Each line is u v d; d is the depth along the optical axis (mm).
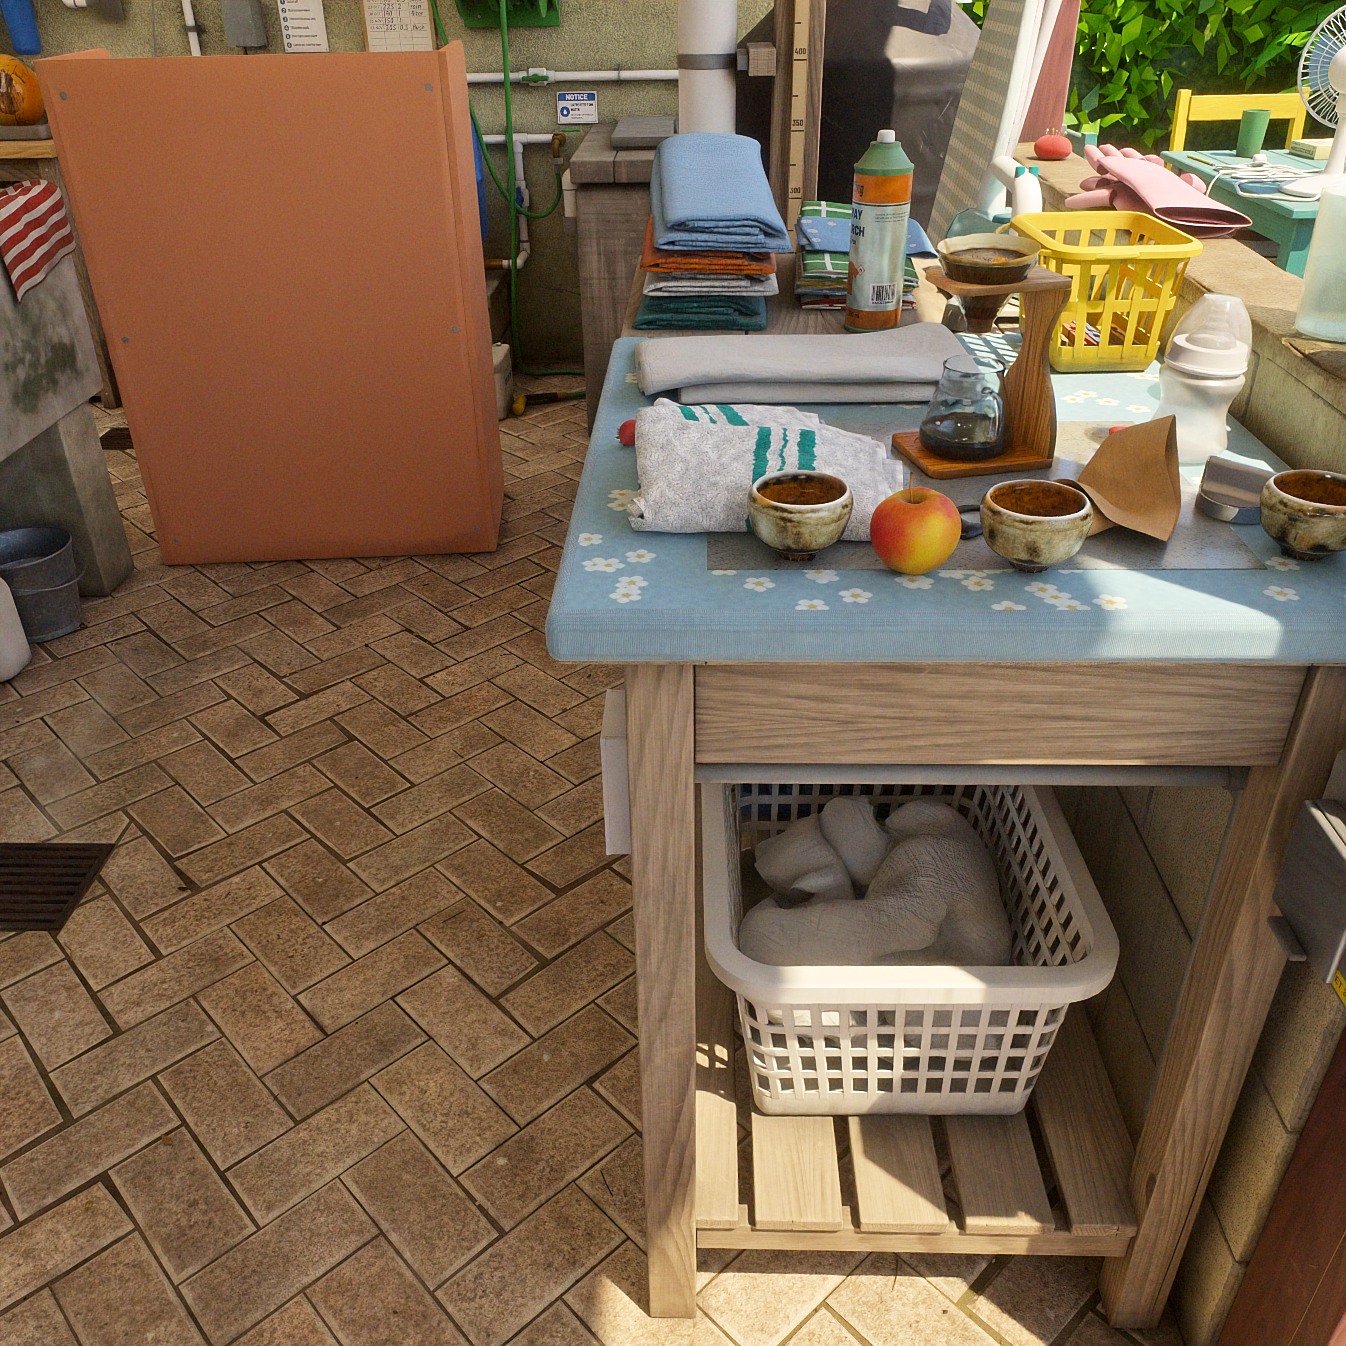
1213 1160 1099
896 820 1418
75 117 2355
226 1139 1466
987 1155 1234
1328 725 847
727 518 872
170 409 2670
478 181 3705
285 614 2645
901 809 1425
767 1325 1256
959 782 1008
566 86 3787
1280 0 7584
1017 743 876
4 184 4001
